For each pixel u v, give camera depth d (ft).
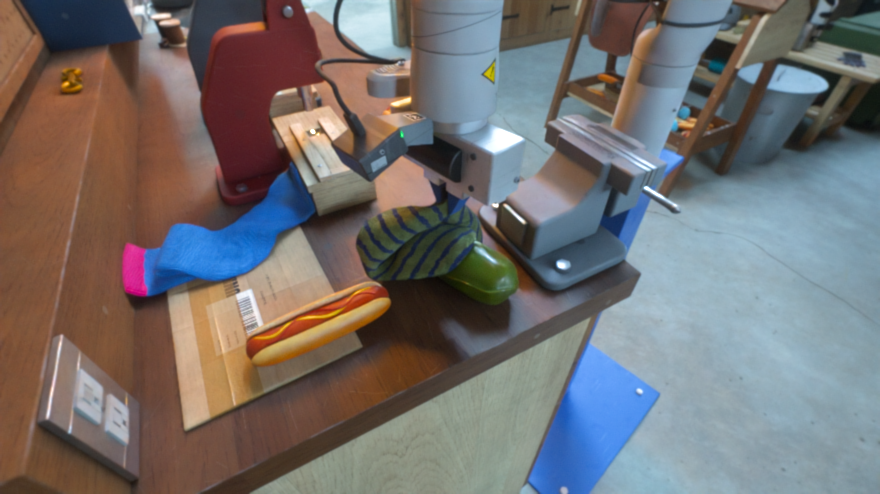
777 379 4.445
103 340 1.201
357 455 1.456
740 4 5.275
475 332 1.415
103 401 1.047
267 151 1.990
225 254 1.660
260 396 1.251
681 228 6.305
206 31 2.329
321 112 2.288
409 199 1.986
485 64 1.015
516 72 11.151
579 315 1.566
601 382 4.397
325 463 1.374
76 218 1.316
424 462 1.834
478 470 2.351
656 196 1.711
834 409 4.195
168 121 2.632
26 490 0.773
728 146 6.990
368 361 1.336
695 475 3.756
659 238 6.141
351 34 13.863
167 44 3.803
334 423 1.187
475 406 1.717
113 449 1.013
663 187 6.713
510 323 1.441
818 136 8.377
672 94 1.986
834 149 7.992
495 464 2.452
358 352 1.361
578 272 1.554
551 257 1.615
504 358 1.473
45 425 0.837
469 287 1.410
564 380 2.093
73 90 2.021
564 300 1.515
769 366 4.561
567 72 8.003
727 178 7.293
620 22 6.429
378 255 1.456
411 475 1.856
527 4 11.850
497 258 1.409
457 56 0.980
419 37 0.994
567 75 8.050
